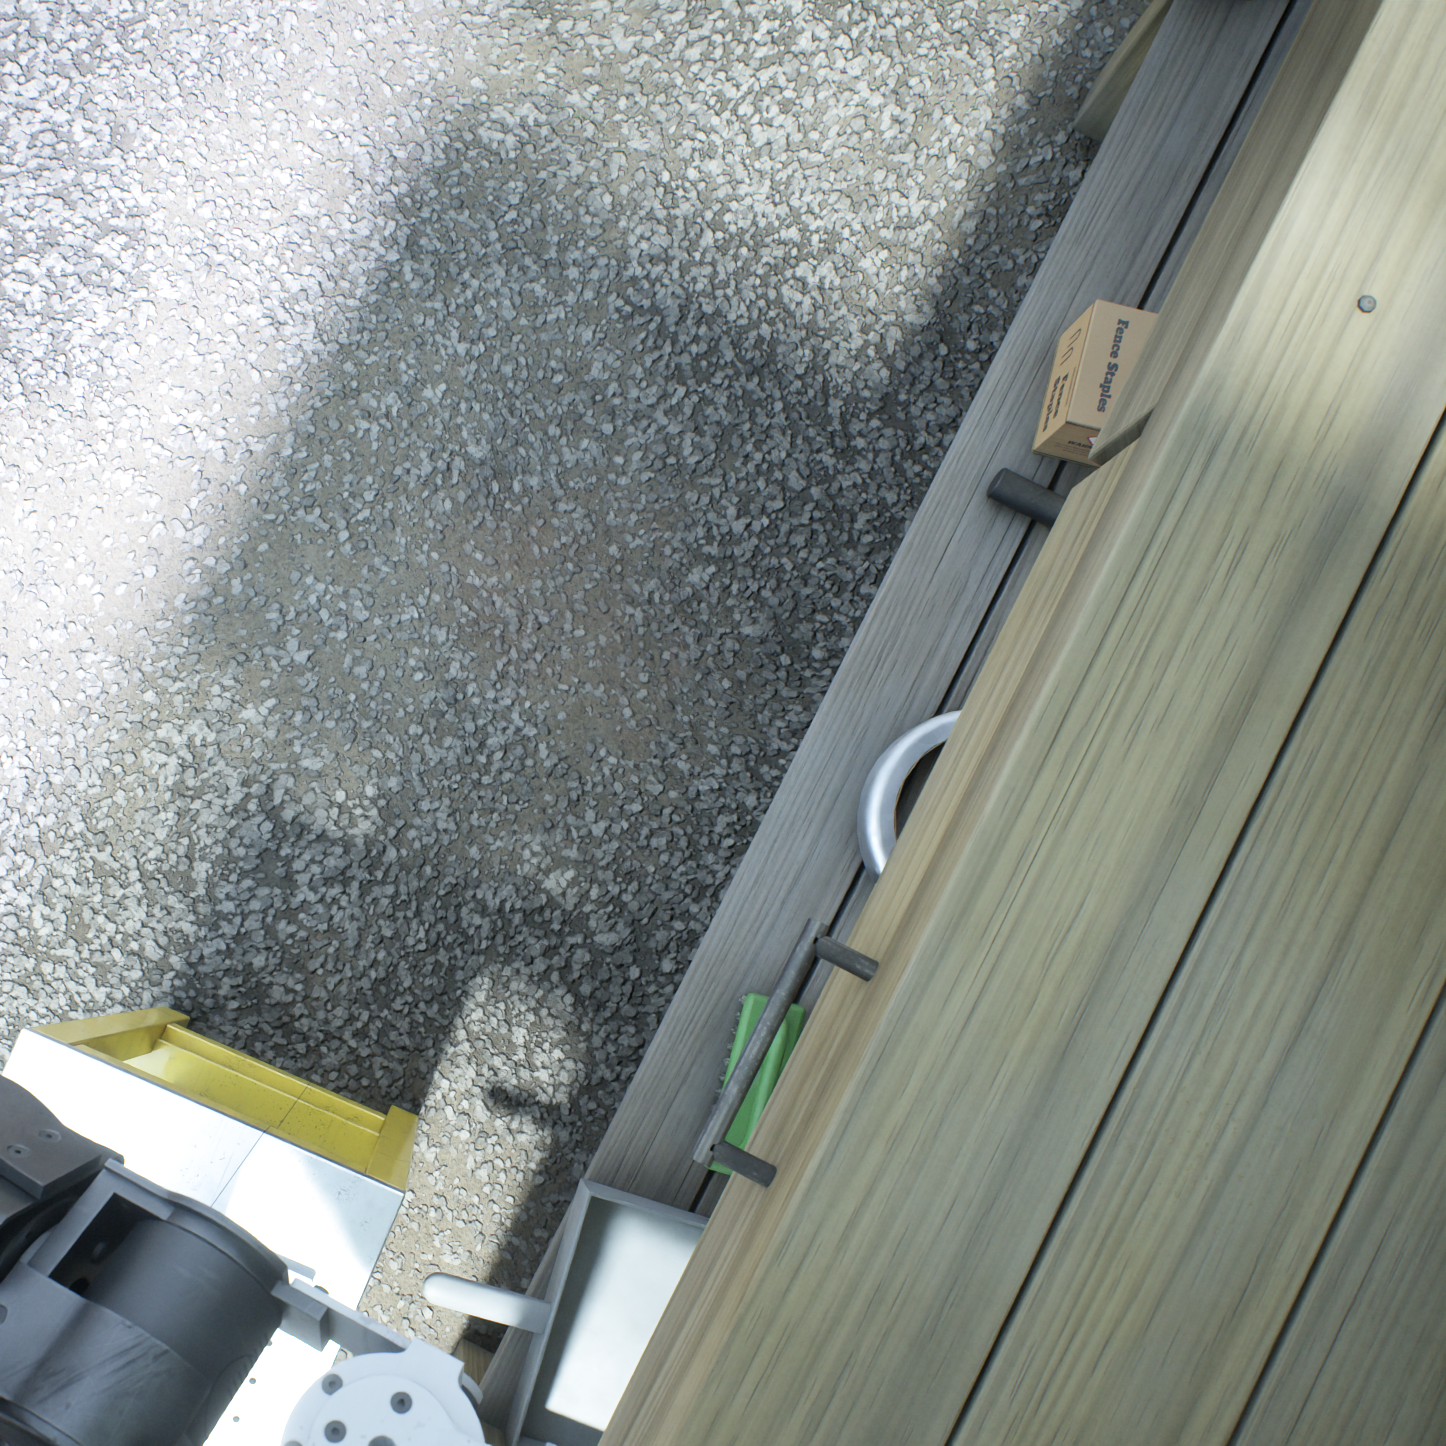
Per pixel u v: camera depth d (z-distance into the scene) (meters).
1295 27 1.185
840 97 1.414
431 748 1.378
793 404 1.396
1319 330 0.502
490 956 1.366
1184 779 0.493
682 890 1.369
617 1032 1.361
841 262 1.404
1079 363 1.102
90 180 1.414
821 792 1.150
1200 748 0.493
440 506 1.392
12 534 1.393
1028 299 1.175
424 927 1.368
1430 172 0.505
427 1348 0.336
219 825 1.375
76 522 1.393
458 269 1.406
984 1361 0.482
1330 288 0.503
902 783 1.110
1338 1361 0.481
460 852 1.372
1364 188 0.505
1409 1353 0.481
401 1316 1.346
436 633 1.385
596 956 1.365
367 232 1.409
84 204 1.412
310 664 1.384
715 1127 0.610
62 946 1.369
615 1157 1.134
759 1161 0.611
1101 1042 0.487
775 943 1.143
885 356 1.398
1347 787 0.492
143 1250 0.354
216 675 1.384
